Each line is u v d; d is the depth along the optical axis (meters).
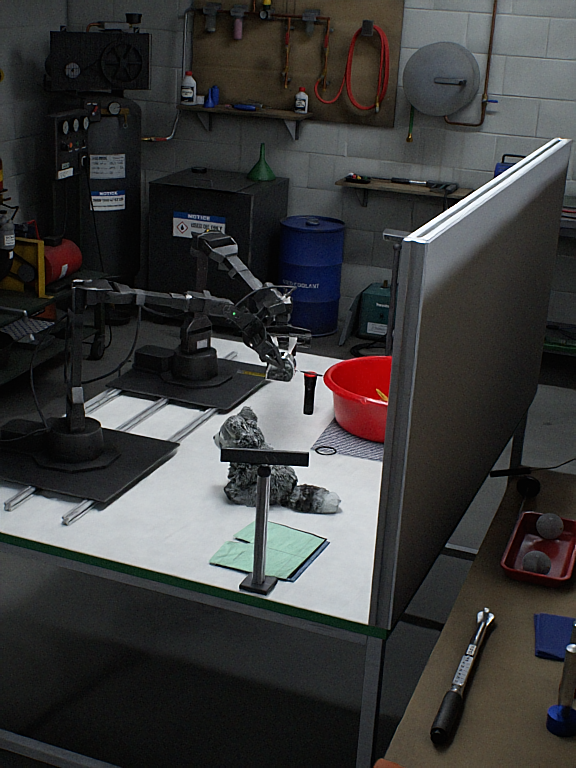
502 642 2.014
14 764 3.001
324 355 6.205
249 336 2.892
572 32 5.883
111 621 3.659
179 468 2.905
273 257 6.587
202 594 2.405
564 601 2.155
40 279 5.376
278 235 6.603
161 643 3.556
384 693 3.368
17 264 5.435
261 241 6.360
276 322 3.086
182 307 2.806
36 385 5.580
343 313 6.801
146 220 7.047
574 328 6.205
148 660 3.468
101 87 6.368
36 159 6.751
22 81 6.480
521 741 1.759
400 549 2.201
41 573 3.917
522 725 1.796
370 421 3.068
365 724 2.353
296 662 3.495
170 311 6.515
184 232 6.328
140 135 6.536
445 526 2.575
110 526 2.597
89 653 3.488
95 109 6.161
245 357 3.728
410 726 1.781
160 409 3.264
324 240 6.299
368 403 3.020
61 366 5.848
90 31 6.780
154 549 2.507
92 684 3.342
